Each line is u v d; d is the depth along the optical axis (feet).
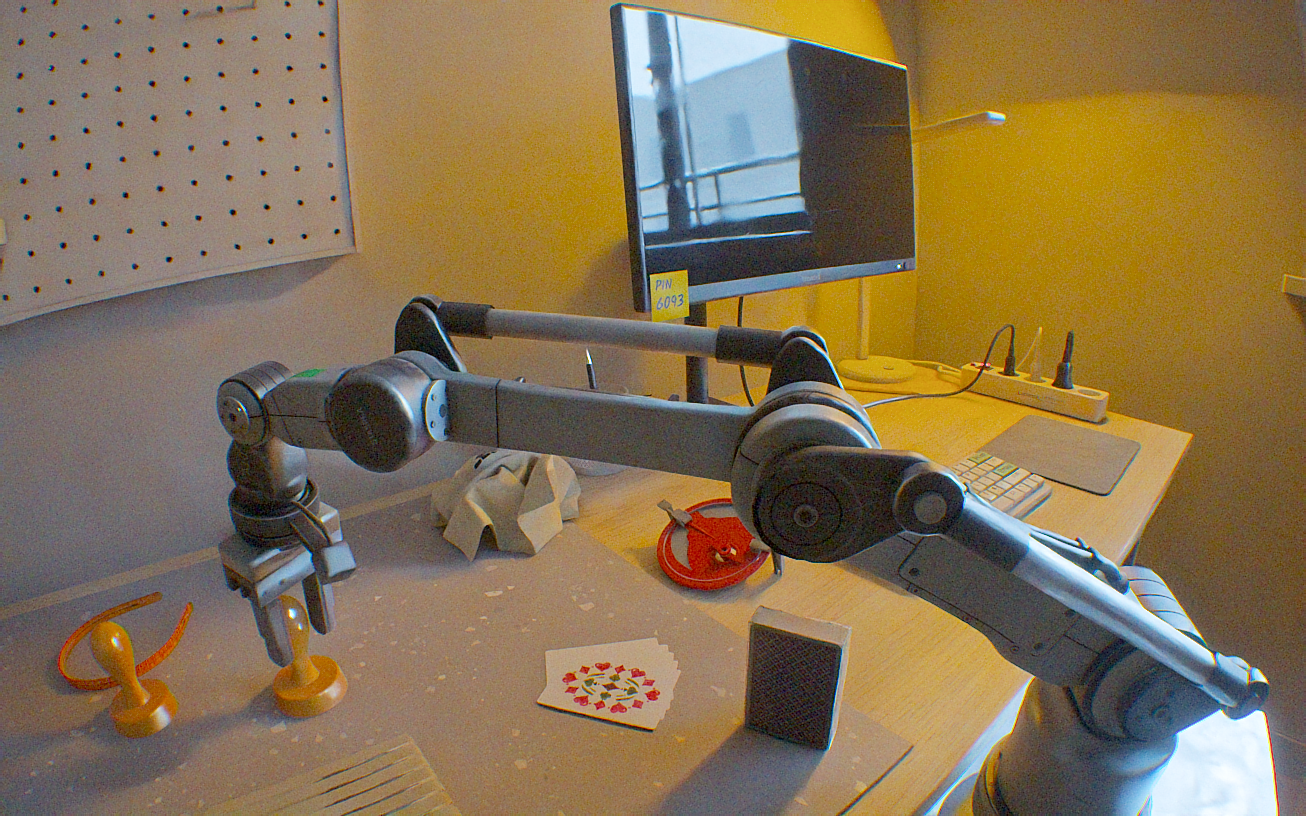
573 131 2.786
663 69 2.049
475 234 2.643
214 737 1.258
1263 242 2.643
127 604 1.704
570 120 2.763
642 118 2.041
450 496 2.222
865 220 2.839
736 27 2.198
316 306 2.321
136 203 1.759
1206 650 0.654
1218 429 3.115
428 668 1.552
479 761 1.259
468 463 2.341
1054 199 3.706
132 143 1.695
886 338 4.656
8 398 1.658
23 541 1.762
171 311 1.989
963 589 0.832
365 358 2.489
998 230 4.102
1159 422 3.447
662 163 2.123
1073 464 2.456
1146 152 3.108
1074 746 0.833
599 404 0.969
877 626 1.643
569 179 2.838
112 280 1.770
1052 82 3.462
